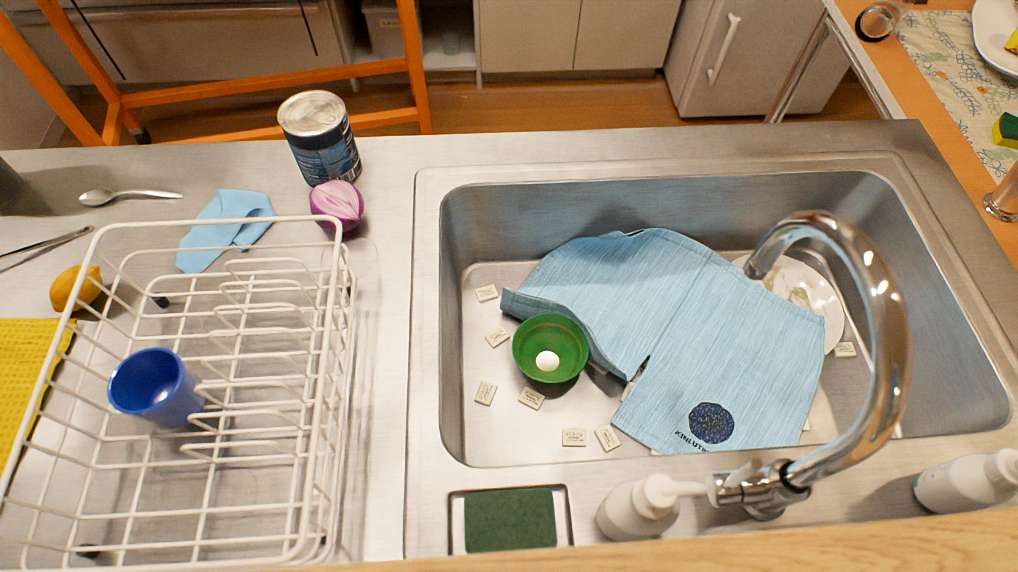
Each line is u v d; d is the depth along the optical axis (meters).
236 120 2.082
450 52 2.159
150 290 0.715
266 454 0.609
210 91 1.874
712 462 0.616
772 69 1.929
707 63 1.887
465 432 0.819
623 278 0.967
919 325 0.801
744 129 0.904
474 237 0.921
